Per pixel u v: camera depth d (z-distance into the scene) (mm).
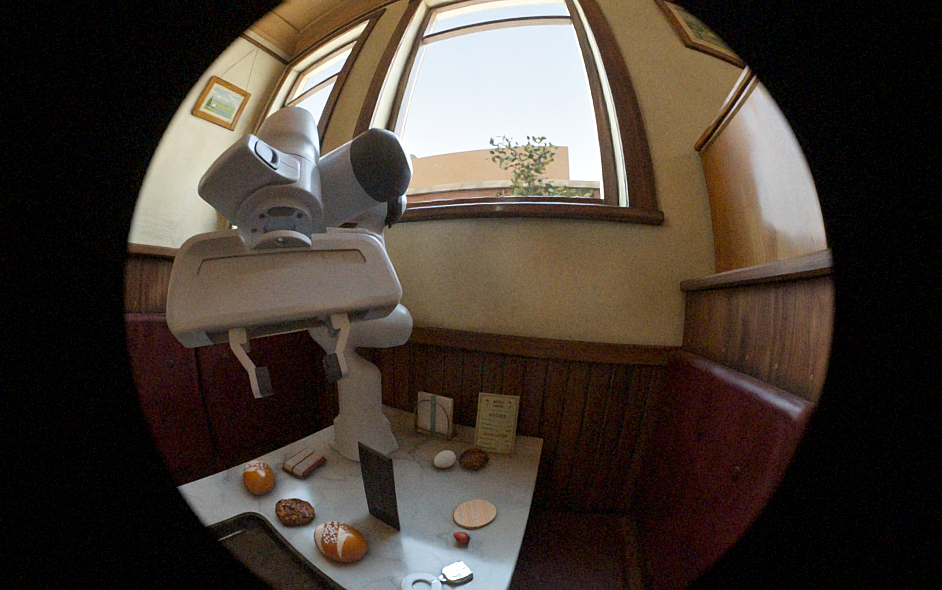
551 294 756
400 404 893
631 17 612
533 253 773
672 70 594
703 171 600
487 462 574
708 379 372
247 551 144
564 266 746
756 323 289
